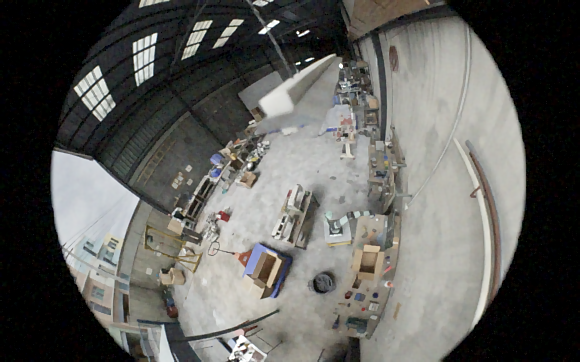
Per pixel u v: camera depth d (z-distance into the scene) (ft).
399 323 1.154
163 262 11.623
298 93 0.599
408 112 3.534
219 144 21.877
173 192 14.915
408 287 1.908
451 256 0.827
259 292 5.931
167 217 13.780
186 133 15.977
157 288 8.839
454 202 1.171
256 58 25.288
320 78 0.854
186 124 15.658
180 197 15.973
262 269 7.186
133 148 8.643
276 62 32.477
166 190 13.872
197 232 14.417
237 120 24.697
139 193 9.929
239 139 20.533
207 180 20.358
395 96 4.661
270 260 7.917
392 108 5.781
